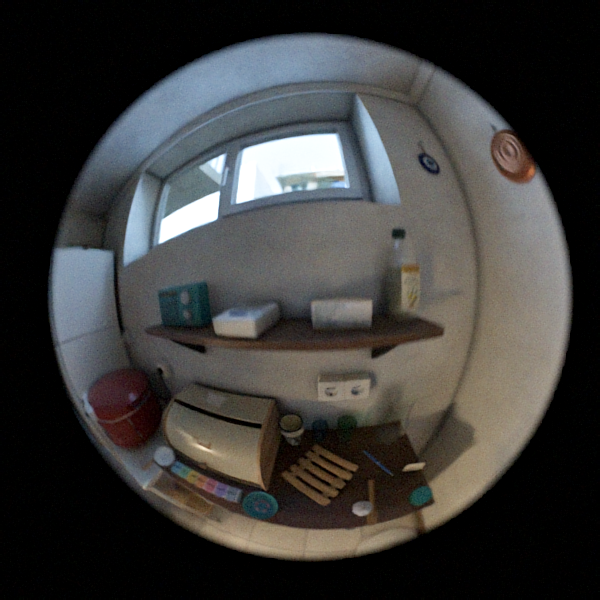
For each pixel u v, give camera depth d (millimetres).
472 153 163
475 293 348
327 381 388
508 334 192
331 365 418
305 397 440
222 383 467
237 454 238
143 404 296
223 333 266
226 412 349
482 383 262
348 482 214
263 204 599
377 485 180
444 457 265
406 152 315
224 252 409
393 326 274
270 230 390
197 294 322
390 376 408
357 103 319
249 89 227
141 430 206
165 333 278
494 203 183
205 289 355
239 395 442
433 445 389
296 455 333
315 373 426
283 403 451
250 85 201
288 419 425
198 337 265
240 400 416
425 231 350
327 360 418
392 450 294
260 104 345
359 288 388
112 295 455
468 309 358
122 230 465
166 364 485
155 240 708
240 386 459
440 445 340
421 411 415
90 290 254
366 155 485
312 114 464
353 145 535
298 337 263
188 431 257
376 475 217
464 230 328
